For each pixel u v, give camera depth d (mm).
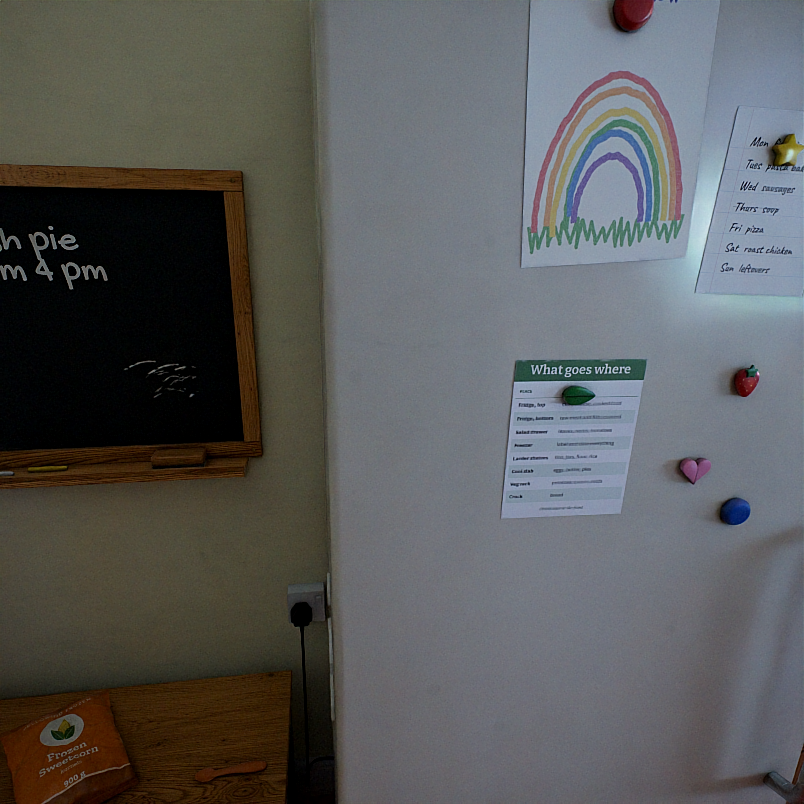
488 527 566
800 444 586
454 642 609
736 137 475
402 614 592
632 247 493
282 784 1112
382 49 426
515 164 459
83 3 946
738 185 489
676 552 608
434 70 433
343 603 582
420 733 646
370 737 643
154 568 1293
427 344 501
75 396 1133
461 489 550
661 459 568
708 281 513
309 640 1413
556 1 426
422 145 449
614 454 558
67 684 1360
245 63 1002
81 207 1028
